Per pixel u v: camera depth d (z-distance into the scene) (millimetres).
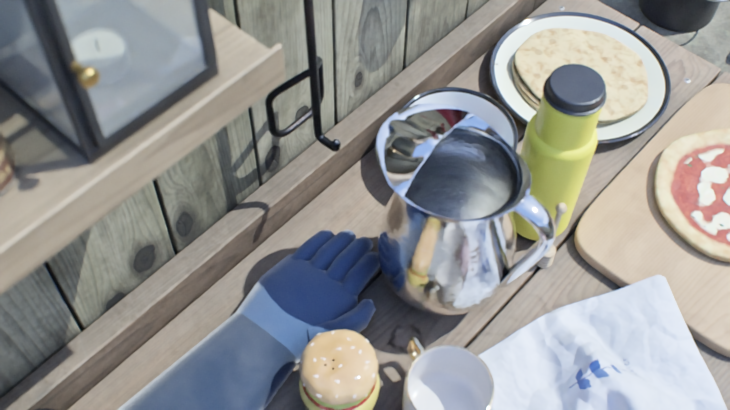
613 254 1004
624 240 1015
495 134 857
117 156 564
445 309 907
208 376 890
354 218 1048
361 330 949
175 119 564
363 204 1060
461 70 1189
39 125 577
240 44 624
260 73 603
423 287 883
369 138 1091
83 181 552
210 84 601
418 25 1088
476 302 906
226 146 913
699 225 1019
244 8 806
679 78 1190
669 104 1162
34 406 858
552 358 940
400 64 1112
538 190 945
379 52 1052
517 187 820
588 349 920
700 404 913
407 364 940
